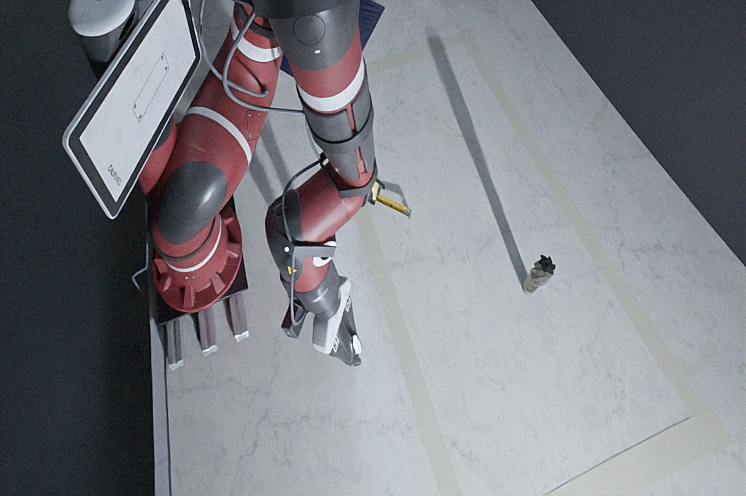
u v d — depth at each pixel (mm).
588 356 874
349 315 842
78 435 1406
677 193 1062
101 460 1370
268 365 874
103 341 1553
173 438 812
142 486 1333
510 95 1232
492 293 941
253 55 714
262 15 422
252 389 852
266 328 912
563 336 893
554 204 1050
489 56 1314
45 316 1604
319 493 765
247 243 1014
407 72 1287
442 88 1251
